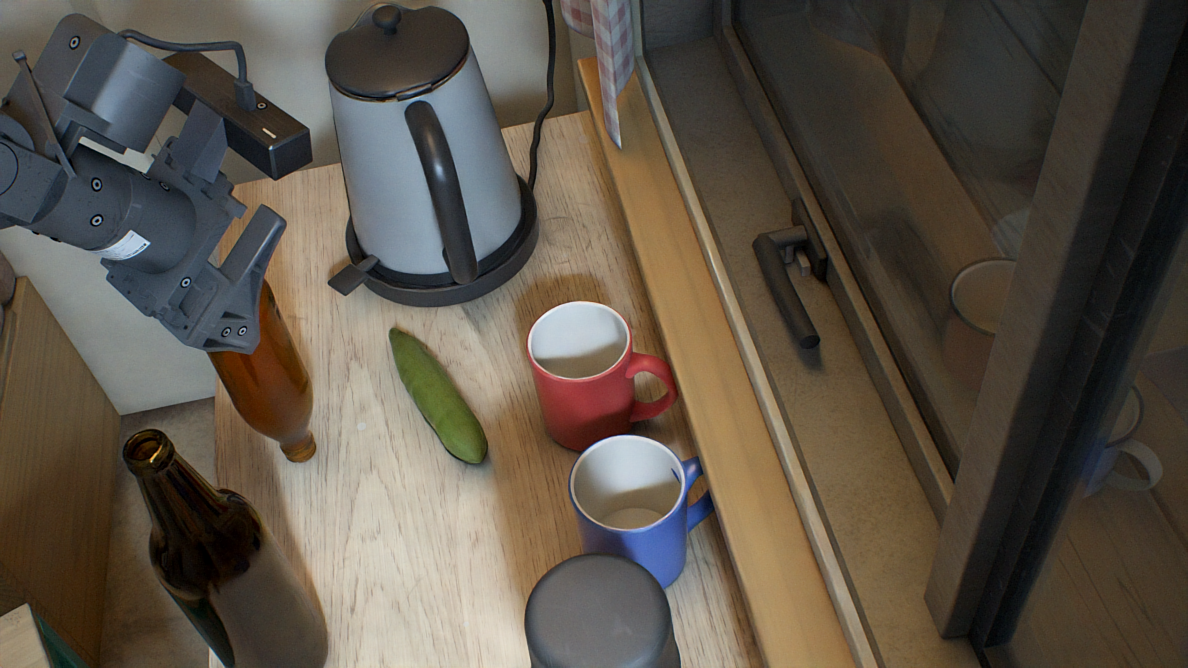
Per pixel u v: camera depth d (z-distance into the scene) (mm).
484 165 979
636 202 893
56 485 1758
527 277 1051
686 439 913
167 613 1817
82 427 1905
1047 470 469
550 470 914
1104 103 344
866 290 724
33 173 605
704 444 742
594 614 541
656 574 807
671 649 547
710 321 806
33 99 619
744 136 880
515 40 1610
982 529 524
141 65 638
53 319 1877
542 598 550
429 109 900
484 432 948
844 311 745
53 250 1785
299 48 1574
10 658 914
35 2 1473
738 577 688
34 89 623
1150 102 342
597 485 837
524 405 959
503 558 870
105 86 636
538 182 1130
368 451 954
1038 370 437
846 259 746
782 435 722
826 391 720
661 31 955
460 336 1018
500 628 834
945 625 597
